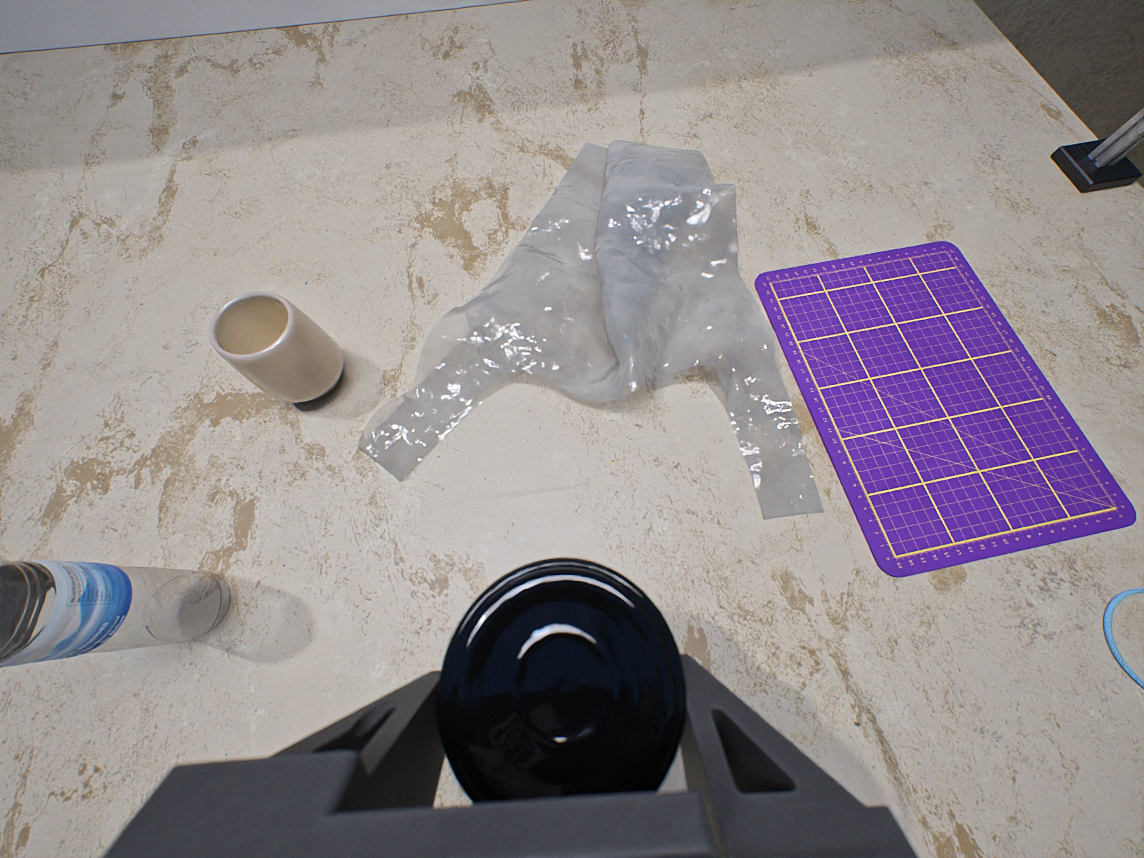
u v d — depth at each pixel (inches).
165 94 20.80
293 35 22.49
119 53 21.83
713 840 2.33
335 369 14.28
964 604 12.93
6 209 18.18
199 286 16.89
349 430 14.80
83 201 18.38
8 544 13.43
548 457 14.49
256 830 2.50
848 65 21.86
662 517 13.80
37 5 20.47
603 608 4.30
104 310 16.47
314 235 17.83
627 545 13.48
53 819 11.07
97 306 16.53
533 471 14.31
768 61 21.96
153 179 18.86
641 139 19.95
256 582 13.05
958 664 12.37
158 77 21.23
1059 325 16.43
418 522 13.70
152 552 13.35
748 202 18.60
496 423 14.92
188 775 2.80
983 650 12.50
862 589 13.06
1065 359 15.91
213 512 13.79
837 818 3.15
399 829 2.45
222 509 13.83
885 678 12.23
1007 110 20.68
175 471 14.26
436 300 16.73
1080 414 15.14
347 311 16.52
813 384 15.37
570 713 3.99
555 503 13.94
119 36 21.88
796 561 13.34
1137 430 14.94
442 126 20.18
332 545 13.44
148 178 18.88
